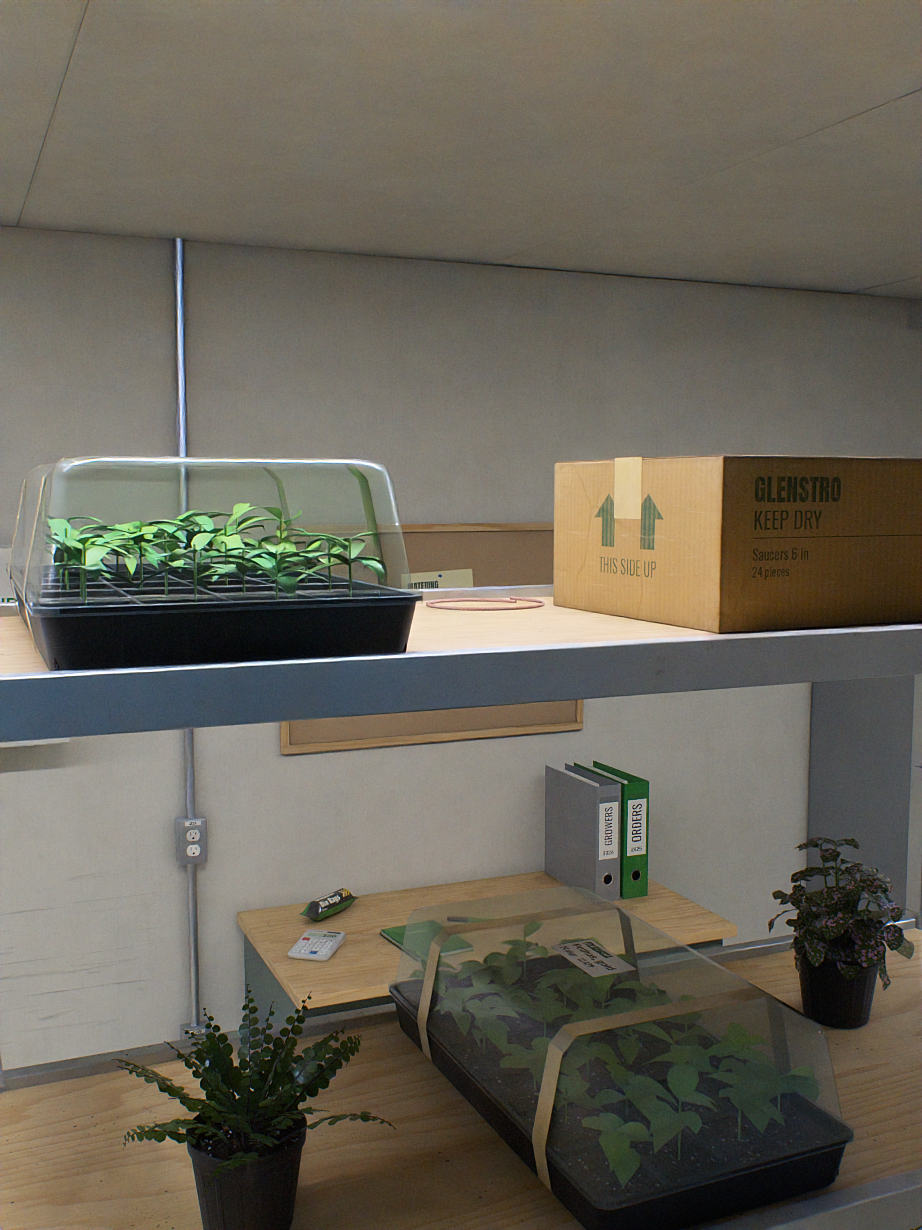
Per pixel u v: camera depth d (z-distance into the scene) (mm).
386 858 3362
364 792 3319
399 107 1966
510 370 3374
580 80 1837
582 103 1946
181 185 2466
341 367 3185
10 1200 1083
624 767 3637
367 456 3235
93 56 1736
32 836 2989
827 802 3826
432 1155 1157
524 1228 1043
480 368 3338
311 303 3138
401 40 1675
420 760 3375
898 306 3879
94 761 3030
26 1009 3021
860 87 1869
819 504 1123
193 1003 3153
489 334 3339
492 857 3491
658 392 3565
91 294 2927
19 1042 3022
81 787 3024
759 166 2321
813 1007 1443
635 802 3285
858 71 1798
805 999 1455
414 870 3399
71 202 2611
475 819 3459
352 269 3172
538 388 3412
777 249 3119
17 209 2680
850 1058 1356
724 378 3649
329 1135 1193
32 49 1710
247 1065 1072
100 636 802
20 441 2895
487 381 3350
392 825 3360
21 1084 1288
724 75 1815
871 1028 1432
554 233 2922
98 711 768
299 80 1837
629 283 3494
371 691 838
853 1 1541
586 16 1590
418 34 1653
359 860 3332
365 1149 1168
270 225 2835
